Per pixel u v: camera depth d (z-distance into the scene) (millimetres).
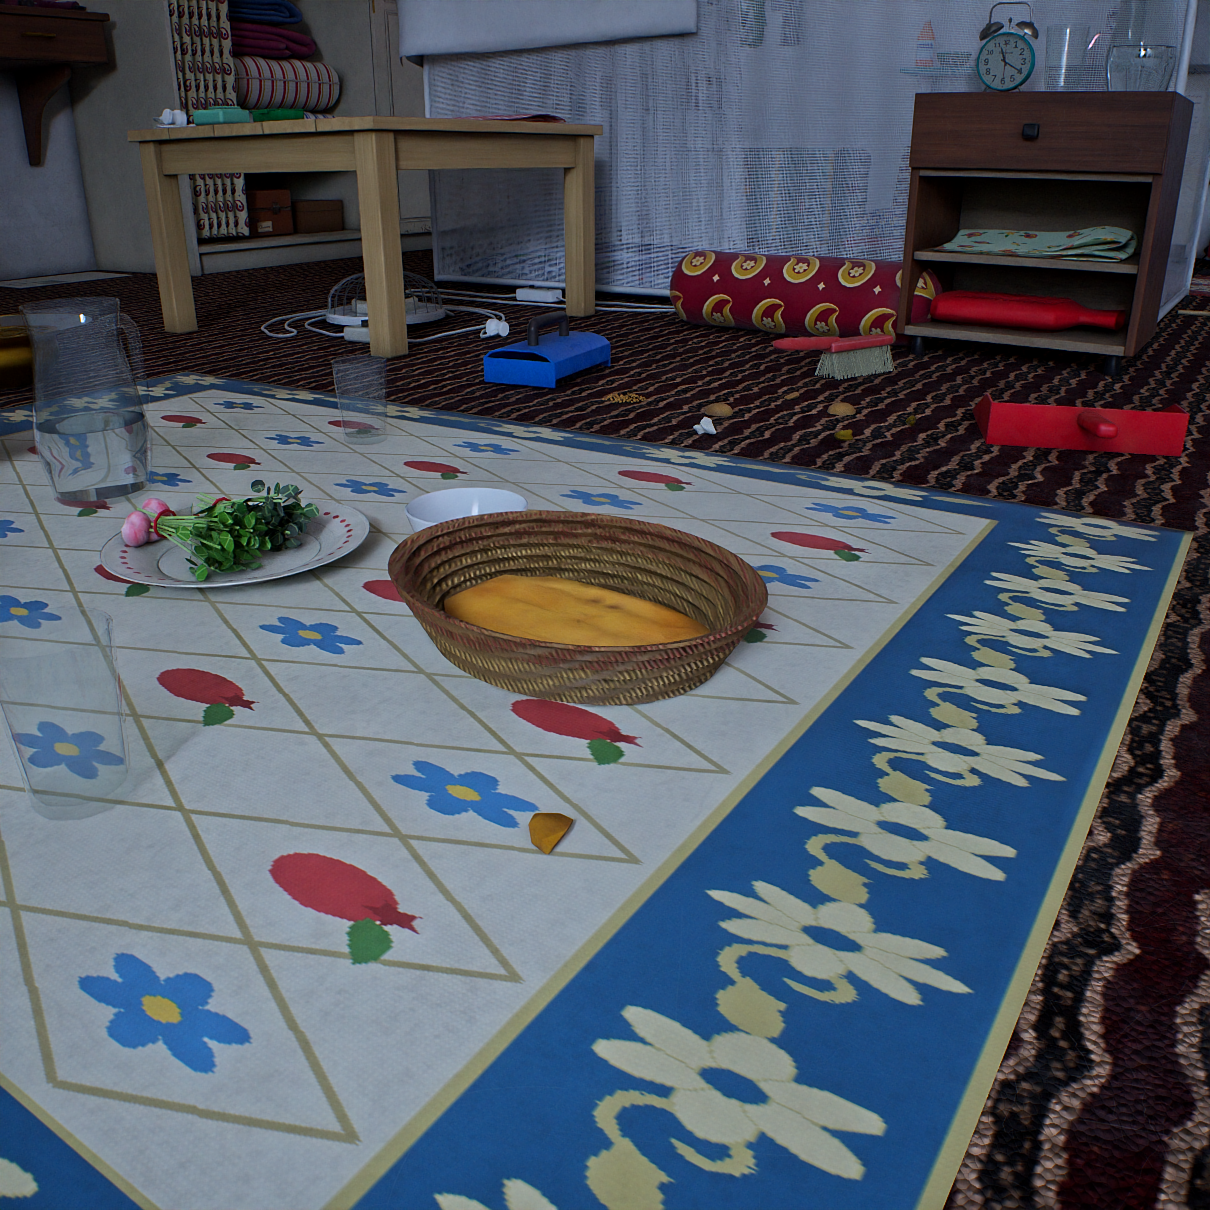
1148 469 1238
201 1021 439
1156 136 1591
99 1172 369
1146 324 1812
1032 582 900
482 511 993
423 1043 430
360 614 840
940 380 1735
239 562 915
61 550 982
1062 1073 413
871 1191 365
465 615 788
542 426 1427
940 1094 404
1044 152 1688
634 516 1067
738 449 1316
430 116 2826
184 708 695
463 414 1496
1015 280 2075
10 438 1393
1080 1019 440
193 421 1471
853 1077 413
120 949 480
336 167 1866
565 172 2318
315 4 3917
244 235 3769
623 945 485
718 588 788
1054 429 1317
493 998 454
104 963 471
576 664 661
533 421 1459
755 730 669
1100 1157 376
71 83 3488
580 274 2386
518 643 665
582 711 692
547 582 846
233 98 3430
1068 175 1697
